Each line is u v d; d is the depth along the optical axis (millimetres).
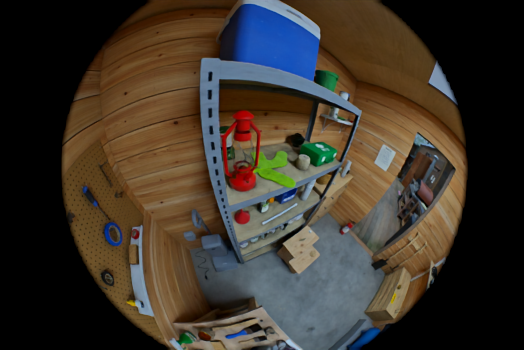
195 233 1017
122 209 281
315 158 653
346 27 175
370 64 413
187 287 535
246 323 212
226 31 197
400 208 1708
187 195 735
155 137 431
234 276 999
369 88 838
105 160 193
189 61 317
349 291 678
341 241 1436
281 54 245
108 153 227
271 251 1354
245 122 330
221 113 574
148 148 430
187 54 286
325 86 414
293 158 727
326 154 658
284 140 927
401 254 515
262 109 682
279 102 707
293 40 220
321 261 1196
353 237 1463
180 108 439
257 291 862
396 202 2099
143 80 230
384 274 603
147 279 203
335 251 1301
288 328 386
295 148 864
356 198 1409
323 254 1287
